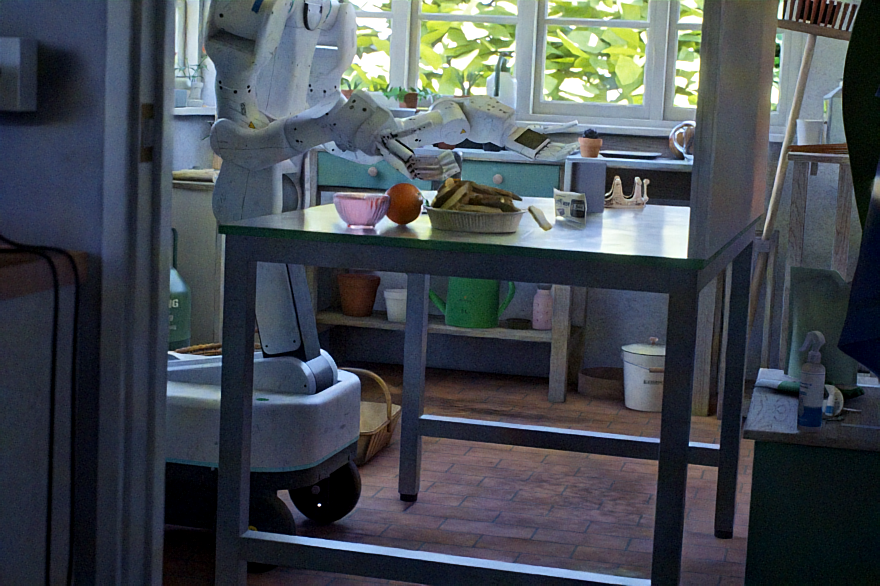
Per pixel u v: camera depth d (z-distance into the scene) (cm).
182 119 580.4
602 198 362.5
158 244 189.6
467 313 573.3
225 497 299.1
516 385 587.3
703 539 393.9
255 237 291.9
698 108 267.2
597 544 385.2
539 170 549.5
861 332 307.0
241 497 298.8
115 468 188.1
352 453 377.0
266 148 337.7
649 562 372.4
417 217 307.2
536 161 548.2
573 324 593.3
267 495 346.5
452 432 411.1
